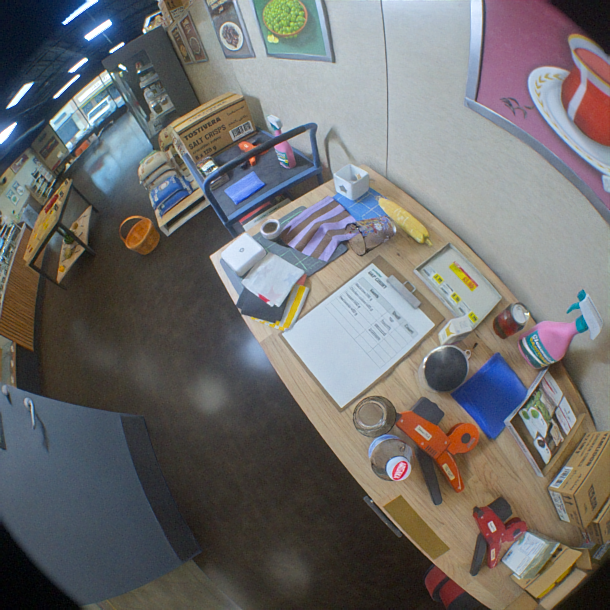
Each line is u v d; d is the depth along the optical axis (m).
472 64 0.239
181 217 2.114
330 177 1.140
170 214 1.980
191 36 0.902
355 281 0.635
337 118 0.752
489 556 0.281
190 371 1.548
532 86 0.178
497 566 0.264
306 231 0.695
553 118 0.191
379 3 0.229
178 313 1.730
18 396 0.468
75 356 1.776
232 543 1.058
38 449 0.452
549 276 0.427
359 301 0.614
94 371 1.669
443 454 0.429
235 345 1.572
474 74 0.257
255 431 1.355
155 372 1.580
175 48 1.334
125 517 0.720
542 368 0.473
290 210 0.760
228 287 0.687
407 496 0.430
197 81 1.676
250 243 0.690
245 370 1.503
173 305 1.764
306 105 0.826
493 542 0.296
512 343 0.516
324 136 0.912
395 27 0.280
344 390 0.543
